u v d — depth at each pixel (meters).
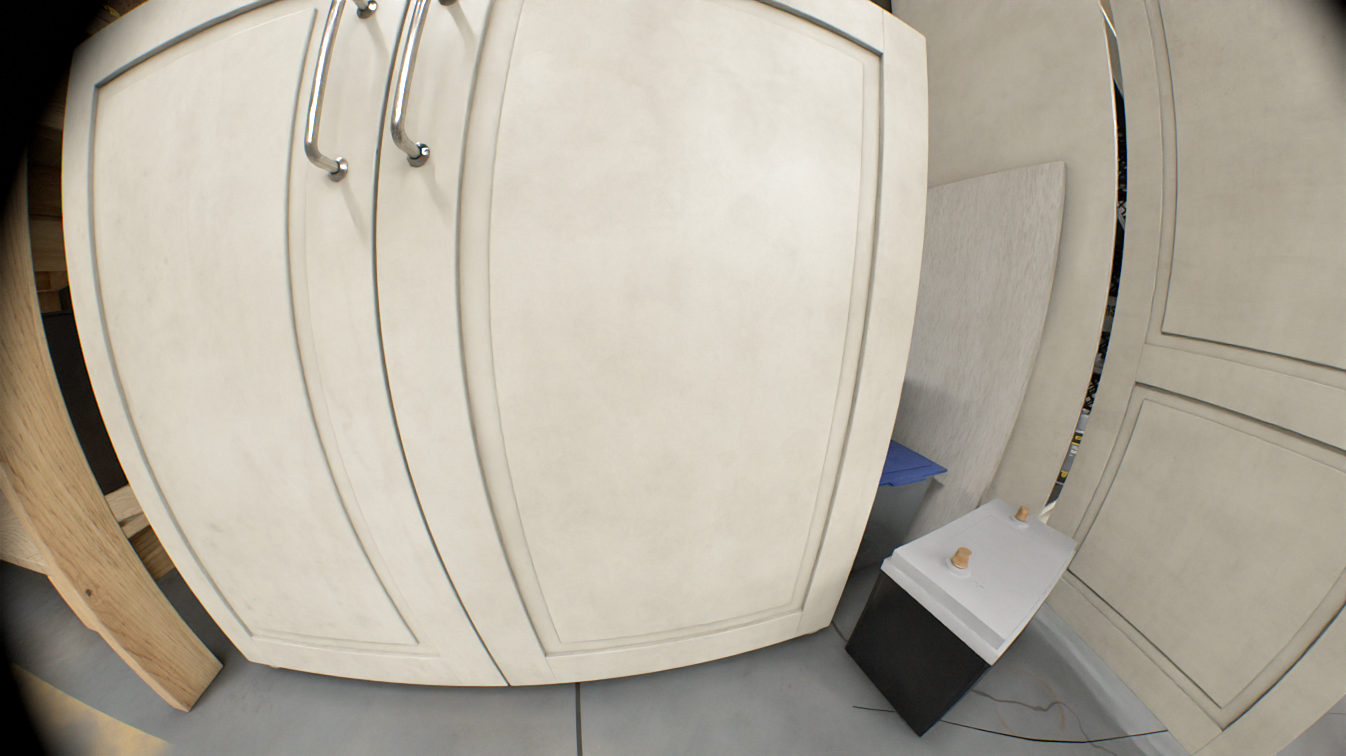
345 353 0.145
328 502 0.167
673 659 0.348
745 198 0.203
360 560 0.190
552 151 0.154
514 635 0.266
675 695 0.352
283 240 0.100
